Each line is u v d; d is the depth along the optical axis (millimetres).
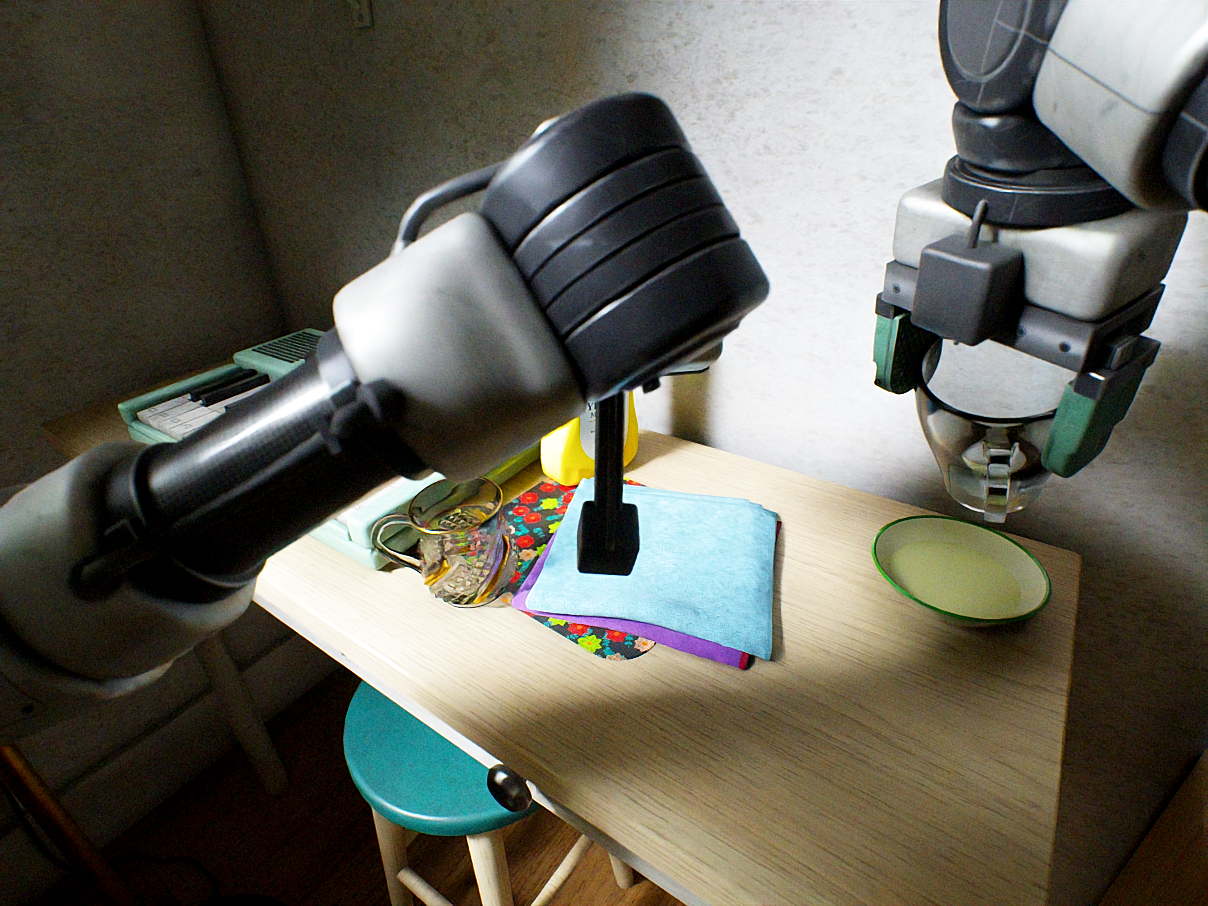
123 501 187
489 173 196
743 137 504
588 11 531
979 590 424
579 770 335
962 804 311
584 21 537
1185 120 164
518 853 972
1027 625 410
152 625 190
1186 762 509
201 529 186
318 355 187
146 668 206
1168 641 479
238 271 959
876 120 447
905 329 327
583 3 531
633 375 180
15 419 784
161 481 191
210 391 675
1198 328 393
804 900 277
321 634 454
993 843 294
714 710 364
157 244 862
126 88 788
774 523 500
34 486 194
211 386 675
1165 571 461
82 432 700
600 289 173
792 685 377
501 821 585
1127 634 495
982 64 220
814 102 464
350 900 920
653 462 603
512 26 578
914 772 327
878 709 361
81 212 785
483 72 617
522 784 403
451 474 193
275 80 798
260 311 1002
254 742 998
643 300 170
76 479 187
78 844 617
